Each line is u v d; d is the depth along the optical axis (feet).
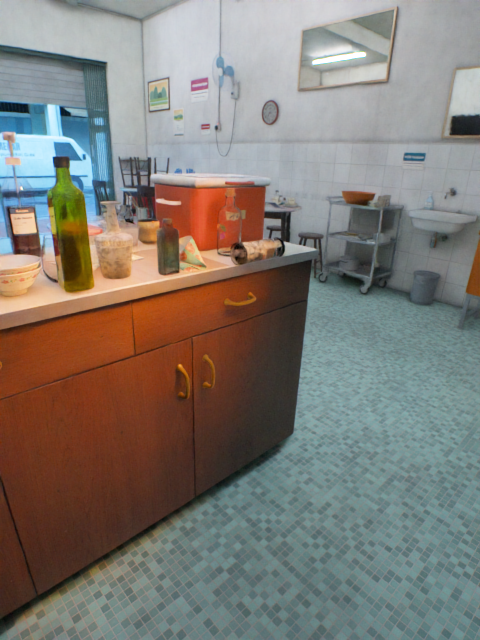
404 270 12.719
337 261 13.956
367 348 8.833
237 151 17.026
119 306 3.021
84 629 3.317
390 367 8.031
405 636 3.343
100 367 3.077
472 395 7.110
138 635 3.298
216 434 4.346
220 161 17.983
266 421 4.968
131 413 3.426
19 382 2.660
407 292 12.823
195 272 3.435
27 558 3.128
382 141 12.232
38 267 2.839
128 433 3.471
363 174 12.968
